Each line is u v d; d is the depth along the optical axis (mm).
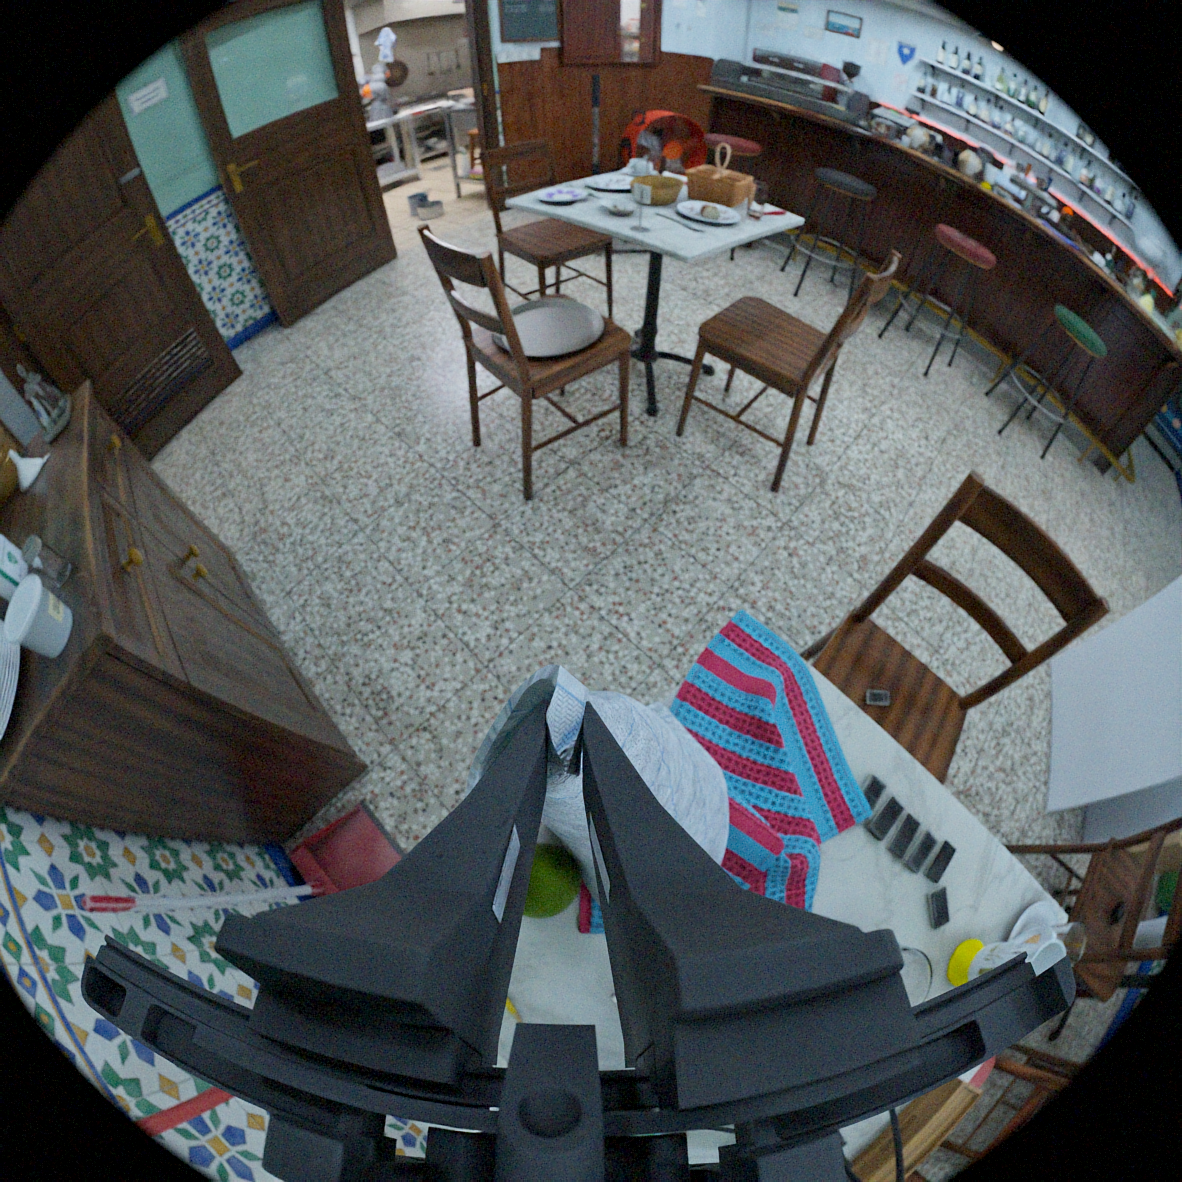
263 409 1837
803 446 1653
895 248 1986
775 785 439
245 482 1632
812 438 1621
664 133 2479
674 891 60
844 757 462
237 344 2136
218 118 972
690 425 1690
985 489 533
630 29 2793
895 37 1429
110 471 640
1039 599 1352
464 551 1457
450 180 3375
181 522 970
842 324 952
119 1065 172
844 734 476
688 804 261
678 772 231
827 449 1650
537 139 2448
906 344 2057
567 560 1437
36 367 952
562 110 2335
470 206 2906
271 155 1357
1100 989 375
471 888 60
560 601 1377
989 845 397
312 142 1473
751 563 1427
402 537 1485
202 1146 156
